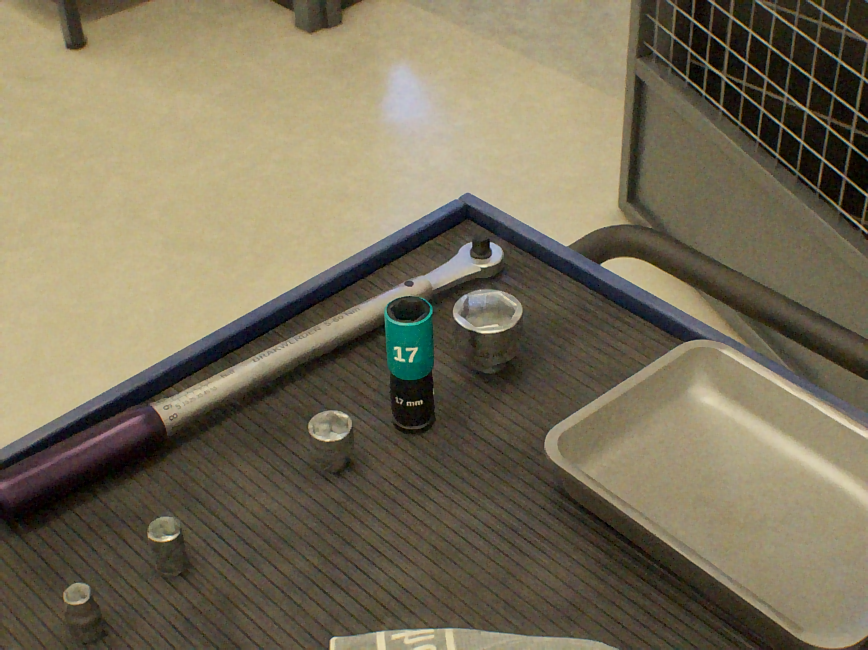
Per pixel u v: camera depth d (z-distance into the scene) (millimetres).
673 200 2426
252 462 862
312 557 802
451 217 1043
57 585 791
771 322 975
